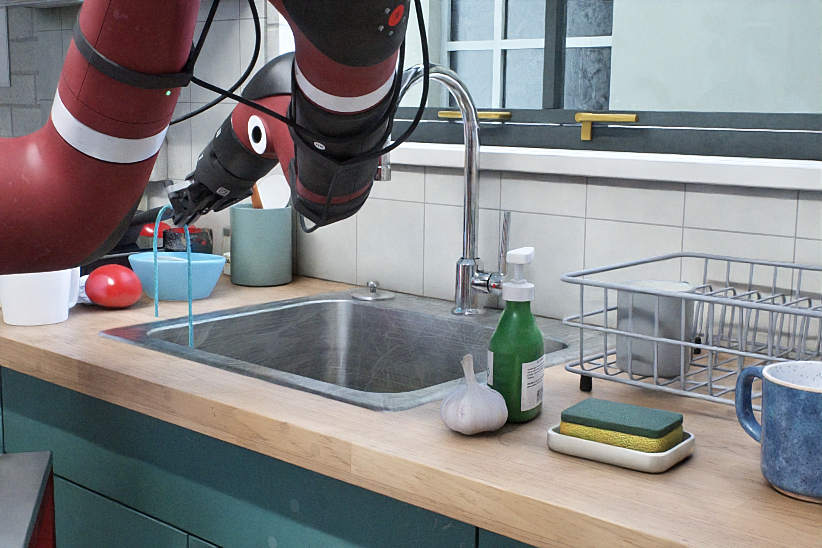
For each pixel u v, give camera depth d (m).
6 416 1.521
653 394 1.180
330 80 0.899
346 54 0.852
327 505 1.092
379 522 1.045
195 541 1.251
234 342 1.575
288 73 1.207
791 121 1.432
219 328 1.553
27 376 1.469
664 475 0.923
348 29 0.823
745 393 0.948
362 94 0.922
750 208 1.366
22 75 2.514
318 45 0.849
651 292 1.104
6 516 1.119
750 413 0.952
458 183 1.675
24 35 2.489
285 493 1.134
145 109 0.987
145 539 1.320
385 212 1.785
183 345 1.508
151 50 0.945
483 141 1.770
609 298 1.517
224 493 1.204
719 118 1.498
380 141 1.044
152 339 1.405
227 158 1.304
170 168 2.163
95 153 1.013
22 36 2.495
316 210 1.165
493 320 1.556
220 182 1.338
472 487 0.908
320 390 1.163
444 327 1.574
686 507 0.850
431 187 1.713
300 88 0.951
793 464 0.860
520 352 1.050
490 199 1.637
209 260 1.777
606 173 1.479
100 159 1.021
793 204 1.328
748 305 1.036
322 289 1.807
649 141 1.570
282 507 1.140
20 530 1.084
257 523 1.171
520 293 1.064
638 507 0.849
